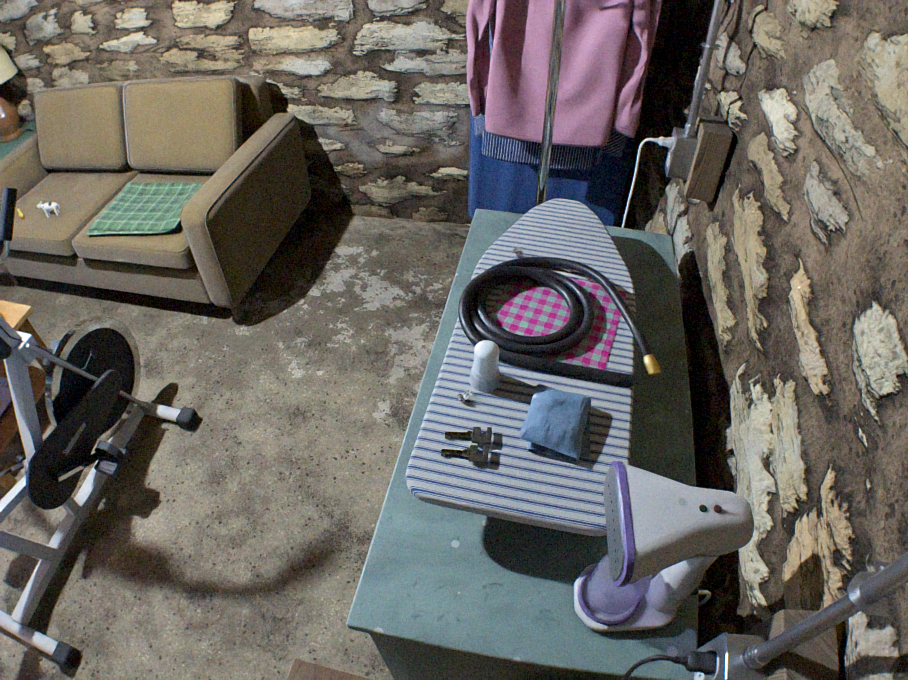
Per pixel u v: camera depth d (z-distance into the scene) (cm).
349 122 242.9
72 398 157.0
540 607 71.4
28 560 153.9
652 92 202.7
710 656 48.8
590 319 92.2
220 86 206.9
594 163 167.4
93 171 243.2
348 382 206.4
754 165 89.5
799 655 43.1
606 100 144.0
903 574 27.7
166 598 149.4
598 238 110.4
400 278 245.8
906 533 39.6
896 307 46.5
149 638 140.4
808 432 62.2
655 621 67.5
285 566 158.0
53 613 142.6
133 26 220.5
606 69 137.8
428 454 77.3
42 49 237.4
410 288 241.2
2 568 150.9
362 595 73.0
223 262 199.9
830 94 60.2
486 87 151.5
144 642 139.5
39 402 199.9
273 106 242.7
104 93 217.3
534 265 103.4
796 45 73.8
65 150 233.3
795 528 59.1
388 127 241.6
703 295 120.5
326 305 234.9
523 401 83.2
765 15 86.4
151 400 201.1
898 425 44.3
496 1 132.5
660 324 107.6
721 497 51.4
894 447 44.1
